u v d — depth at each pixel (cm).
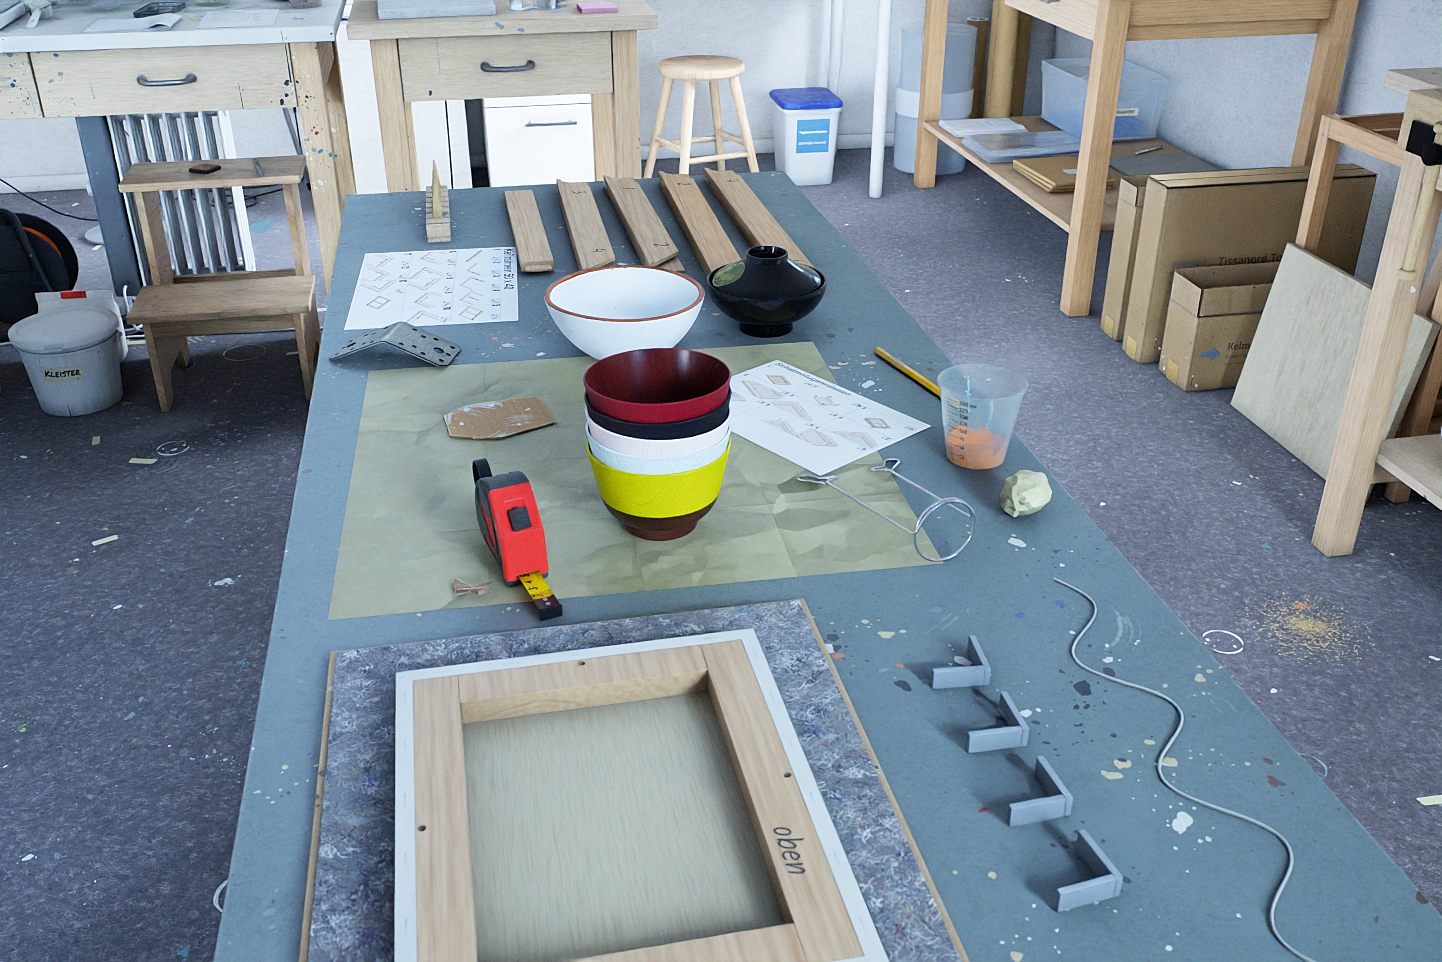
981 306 374.9
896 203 462.1
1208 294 311.9
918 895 72.4
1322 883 74.4
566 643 93.1
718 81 466.4
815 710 86.5
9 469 288.9
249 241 365.2
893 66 515.5
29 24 267.9
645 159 512.6
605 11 282.9
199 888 181.5
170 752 206.4
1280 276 300.9
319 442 122.5
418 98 283.6
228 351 346.5
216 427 307.0
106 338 309.6
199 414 313.1
